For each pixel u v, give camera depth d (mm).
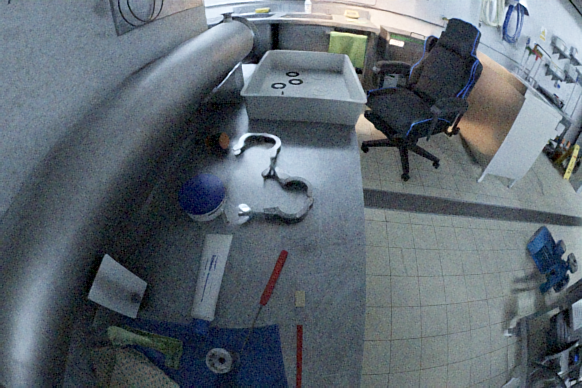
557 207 1330
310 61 764
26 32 114
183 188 361
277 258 323
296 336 250
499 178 1609
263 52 1861
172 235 344
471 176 1616
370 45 1605
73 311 153
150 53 495
